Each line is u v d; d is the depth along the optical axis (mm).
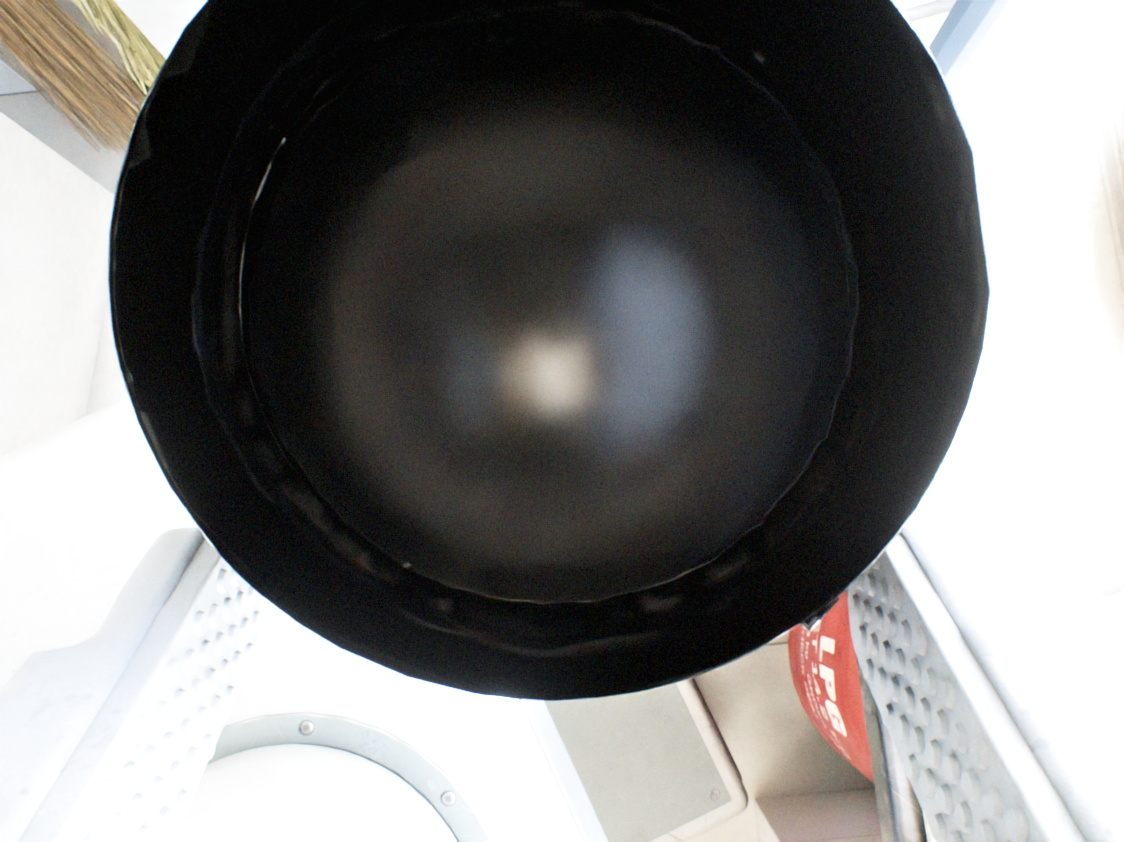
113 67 1243
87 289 1325
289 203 148
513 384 198
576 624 103
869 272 107
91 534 378
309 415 164
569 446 194
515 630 102
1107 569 434
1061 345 450
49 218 1228
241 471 99
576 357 198
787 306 167
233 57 98
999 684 97
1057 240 457
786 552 100
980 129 467
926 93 95
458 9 110
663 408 190
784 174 152
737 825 1239
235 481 97
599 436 195
